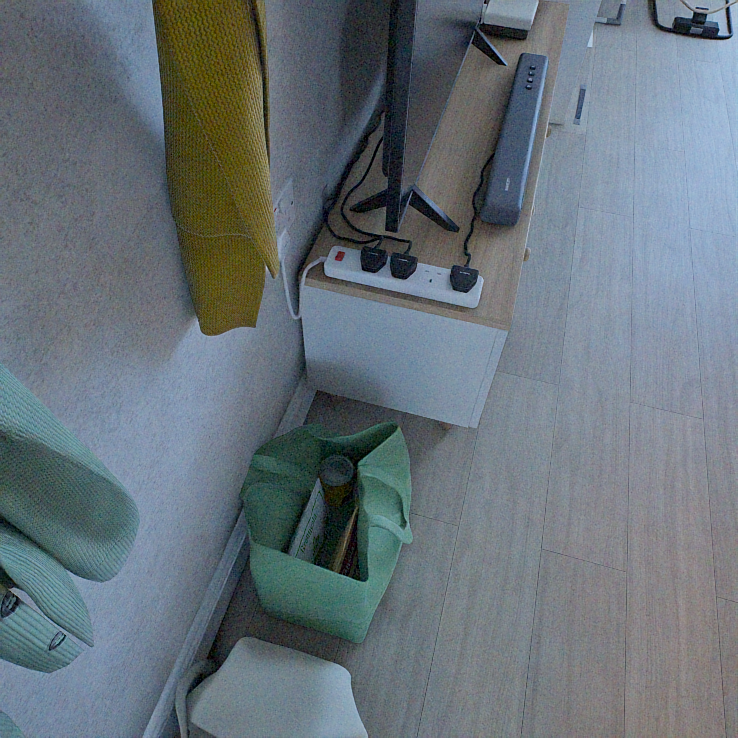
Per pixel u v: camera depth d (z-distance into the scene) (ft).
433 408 4.325
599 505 4.408
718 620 3.936
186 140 1.807
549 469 4.577
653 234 6.289
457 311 3.492
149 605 2.800
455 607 3.940
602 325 5.489
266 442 4.057
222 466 3.323
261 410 3.779
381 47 4.573
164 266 2.209
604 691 3.663
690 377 5.152
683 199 6.667
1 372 1.045
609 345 5.346
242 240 2.162
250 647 3.358
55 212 1.596
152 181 2.004
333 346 4.080
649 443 4.741
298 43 2.955
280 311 3.681
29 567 1.299
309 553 3.568
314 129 3.497
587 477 4.544
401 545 3.824
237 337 3.086
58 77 1.495
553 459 4.630
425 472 4.532
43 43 1.424
